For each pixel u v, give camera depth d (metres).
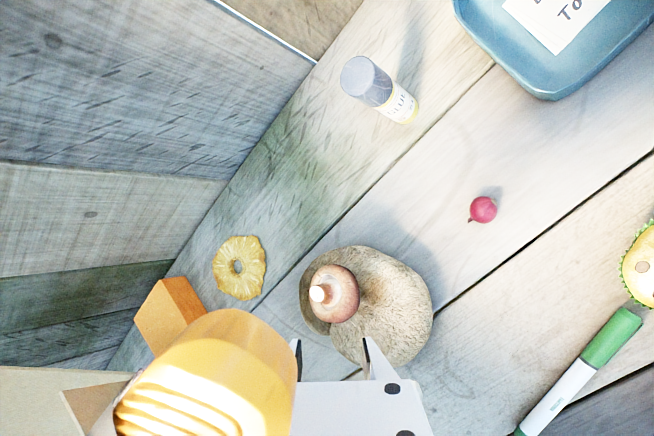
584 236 0.303
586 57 0.276
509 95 0.310
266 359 0.068
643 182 0.275
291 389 0.072
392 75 0.356
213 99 0.366
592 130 0.285
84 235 0.416
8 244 0.359
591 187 0.293
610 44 0.268
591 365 0.302
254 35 0.330
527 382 0.349
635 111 0.270
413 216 0.375
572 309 0.318
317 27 0.362
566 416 0.336
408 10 0.335
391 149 0.372
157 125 0.353
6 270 0.384
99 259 0.468
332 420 0.131
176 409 0.066
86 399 0.271
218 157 0.446
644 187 0.275
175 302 0.522
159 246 0.527
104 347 0.681
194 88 0.342
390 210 0.386
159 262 0.563
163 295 0.530
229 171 0.481
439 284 0.376
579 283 0.311
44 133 0.291
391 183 0.380
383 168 0.381
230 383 0.063
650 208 0.276
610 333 0.291
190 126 0.379
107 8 0.246
